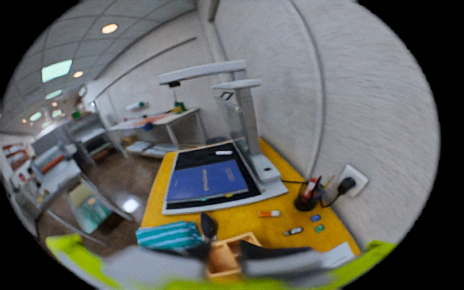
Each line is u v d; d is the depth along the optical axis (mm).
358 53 101
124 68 1821
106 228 852
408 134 61
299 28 191
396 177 87
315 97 310
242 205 419
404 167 69
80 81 1906
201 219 335
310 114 364
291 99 436
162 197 514
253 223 336
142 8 515
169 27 1112
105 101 2807
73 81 1636
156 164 2145
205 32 1058
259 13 265
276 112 594
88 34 516
